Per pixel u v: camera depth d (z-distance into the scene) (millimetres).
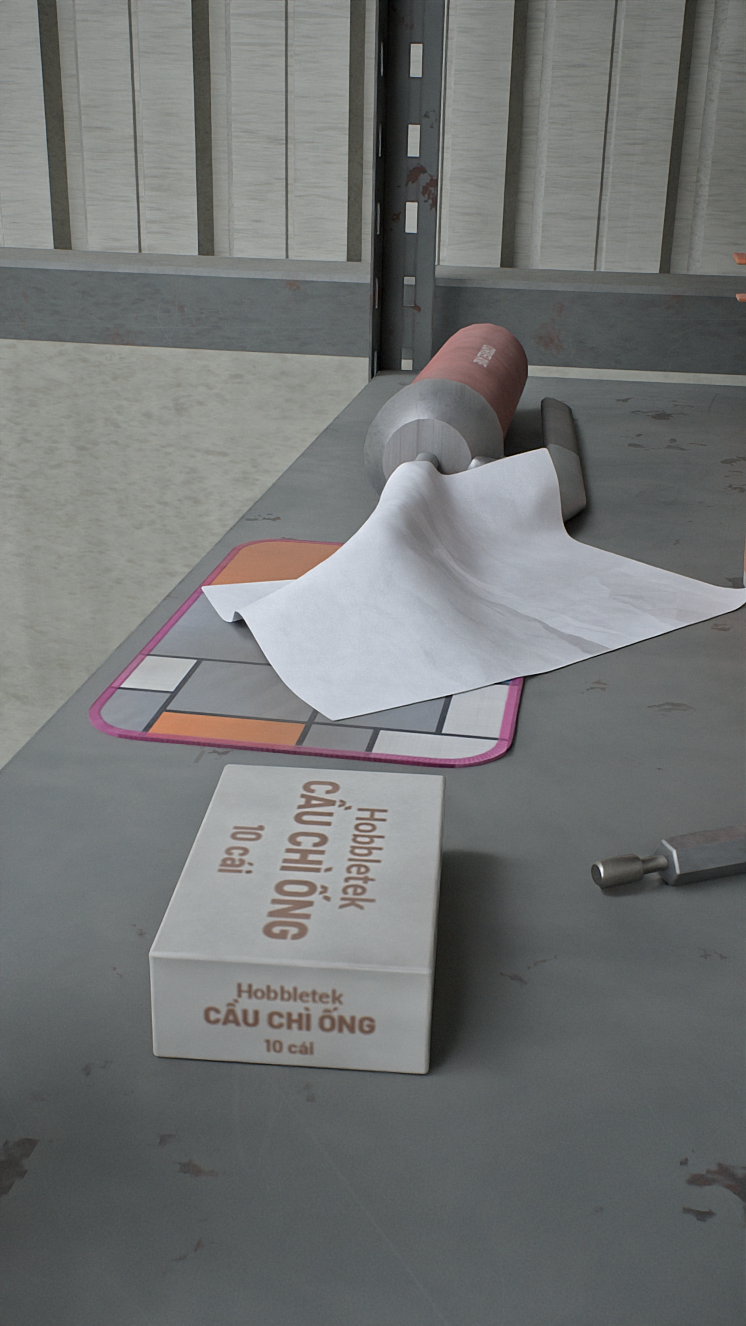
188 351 1091
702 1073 280
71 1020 291
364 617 474
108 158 1150
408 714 438
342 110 1106
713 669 483
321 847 310
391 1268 231
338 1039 274
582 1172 253
